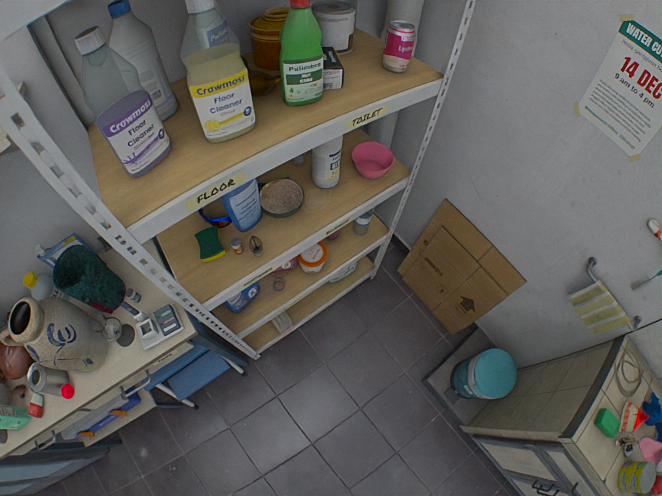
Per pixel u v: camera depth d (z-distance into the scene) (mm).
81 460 943
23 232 588
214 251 775
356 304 1645
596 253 729
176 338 714
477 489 1140
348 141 1027
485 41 693
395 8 722
